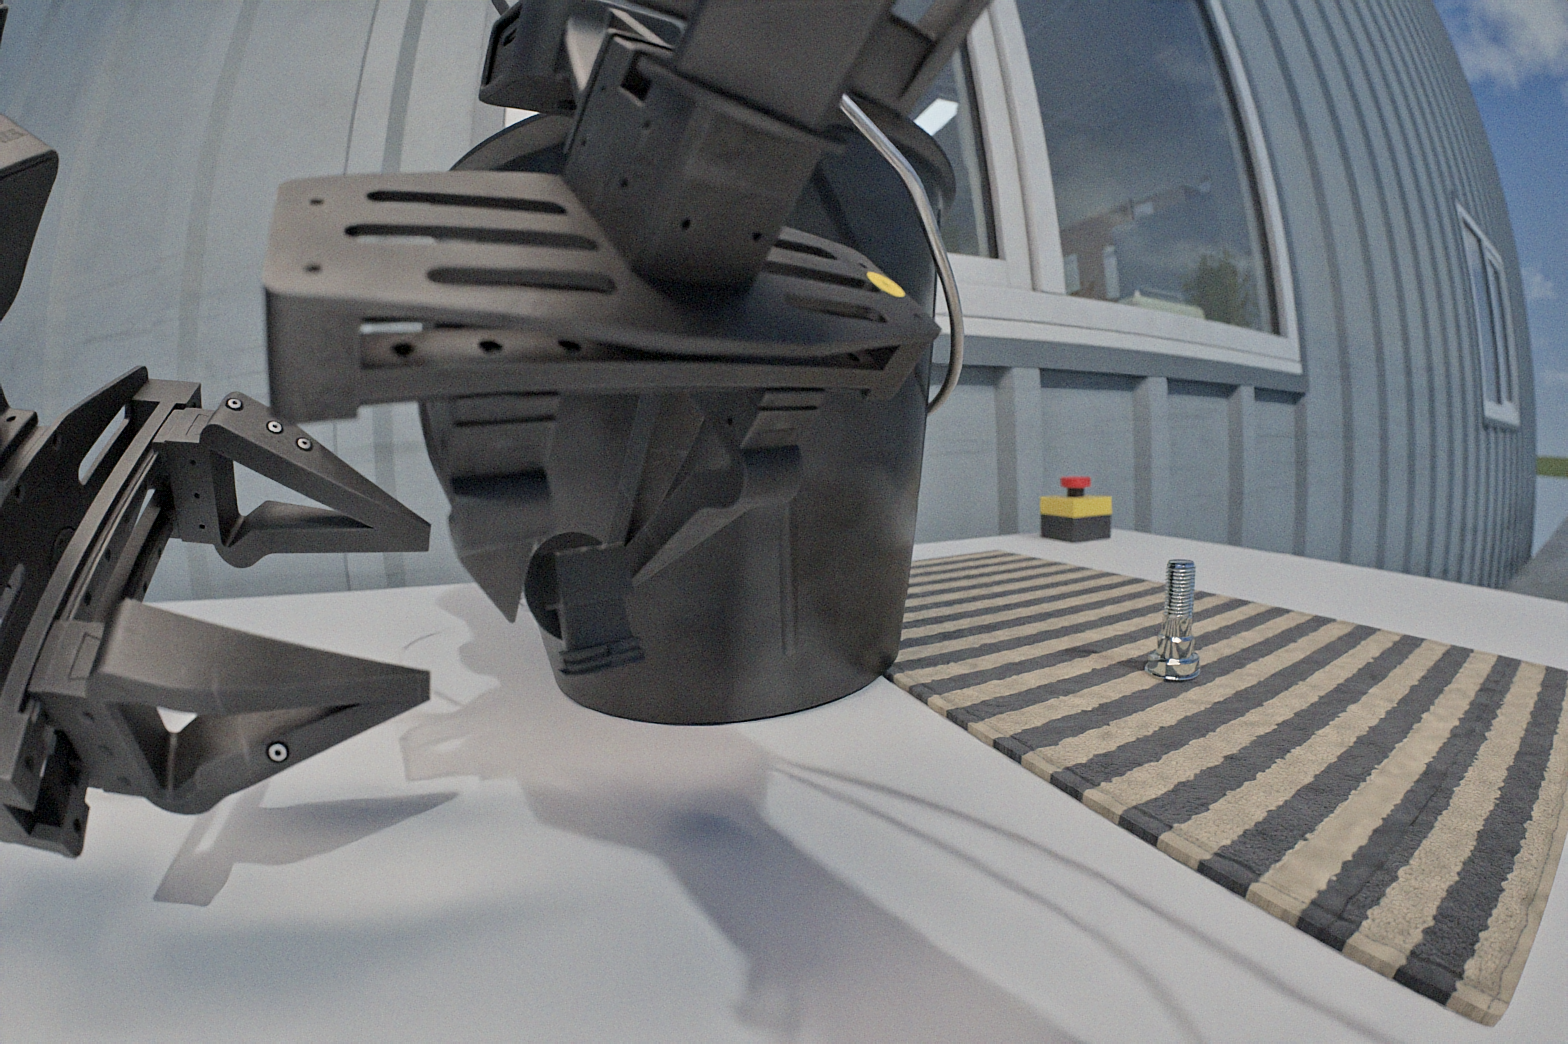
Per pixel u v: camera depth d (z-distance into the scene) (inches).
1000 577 21.23
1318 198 44.96
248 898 4.97
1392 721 6.87
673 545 6.90
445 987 4.44
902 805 7.93
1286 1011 3.10
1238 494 41.67
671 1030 4.24
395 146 24.89
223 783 3.83
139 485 4.42
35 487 3.09
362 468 25.74
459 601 21.98
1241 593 16.50
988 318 33.70
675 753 9.88
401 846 6.74
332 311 2.68
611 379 4.38
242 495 24.86
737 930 5.63
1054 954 4.75
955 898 5.87
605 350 4.32
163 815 6.05
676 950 5.32
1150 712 9.37
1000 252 34.94
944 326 32.84
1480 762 4.82
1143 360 37.06
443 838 7.06
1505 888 2.68
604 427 9.67
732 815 7.94
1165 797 6.80
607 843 7.25
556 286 4.64
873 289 6.25
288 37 22.07
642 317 3.70
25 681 2.34
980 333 33.48
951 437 34.78
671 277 4.25
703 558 10.11
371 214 3.24
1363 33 52.50
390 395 3.39
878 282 6.30
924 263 11.44
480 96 5.55
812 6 3.00
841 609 11.18
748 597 10.38
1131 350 36.84
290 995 3.76
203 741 3.87
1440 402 58.59
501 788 8.55
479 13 25.29
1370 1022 2.48
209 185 22.01
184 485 5.25
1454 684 7.19
